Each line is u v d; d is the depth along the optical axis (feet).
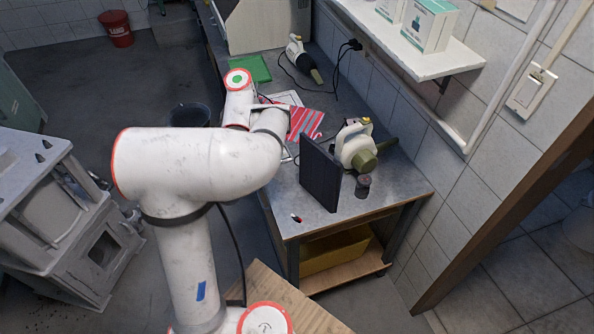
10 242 3.817
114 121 8.800
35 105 8.297
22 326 5.422
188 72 10.292
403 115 4.119
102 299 5.495
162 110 9.074
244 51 5.928
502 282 5.775
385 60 4.177
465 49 2.857
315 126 4.645
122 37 11.074
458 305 5.531
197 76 10.138
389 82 4.223
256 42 5.879
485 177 3.097
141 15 11.905
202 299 1.992
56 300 5.693
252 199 7.040
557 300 5.558
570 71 2.153
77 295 5.048
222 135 1.559
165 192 1.557
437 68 2.670
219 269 6.017
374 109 4.786
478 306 5.515
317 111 4.866
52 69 10.531
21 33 11.075
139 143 1.532
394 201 3.789
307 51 6.004
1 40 11.029
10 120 7.088
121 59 10.863
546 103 2.360
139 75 10.226
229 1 6.600
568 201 6.876
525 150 2.620
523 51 2.362
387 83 4.274
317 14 5.845
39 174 3.947
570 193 7.010
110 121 8.802
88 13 11.305
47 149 4.217
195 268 1.869
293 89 5.245
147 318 5.473
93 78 10.158
